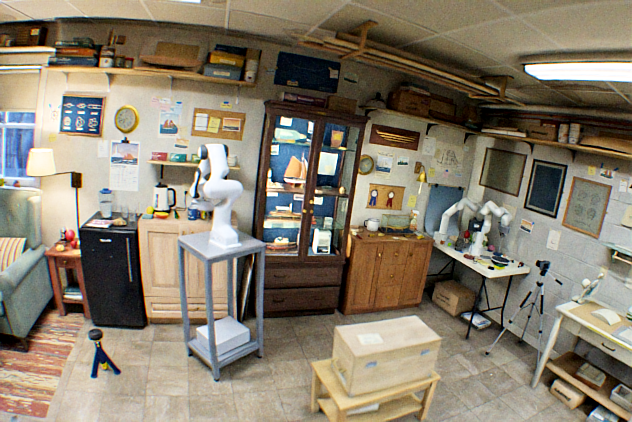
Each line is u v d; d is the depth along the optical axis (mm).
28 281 1300
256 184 2745
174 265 2159
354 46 1839
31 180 1681
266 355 2267
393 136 3302
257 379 1985
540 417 2023
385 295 3279
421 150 3590
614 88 1910
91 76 1782
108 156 2037
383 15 1661
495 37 1674
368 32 2008
